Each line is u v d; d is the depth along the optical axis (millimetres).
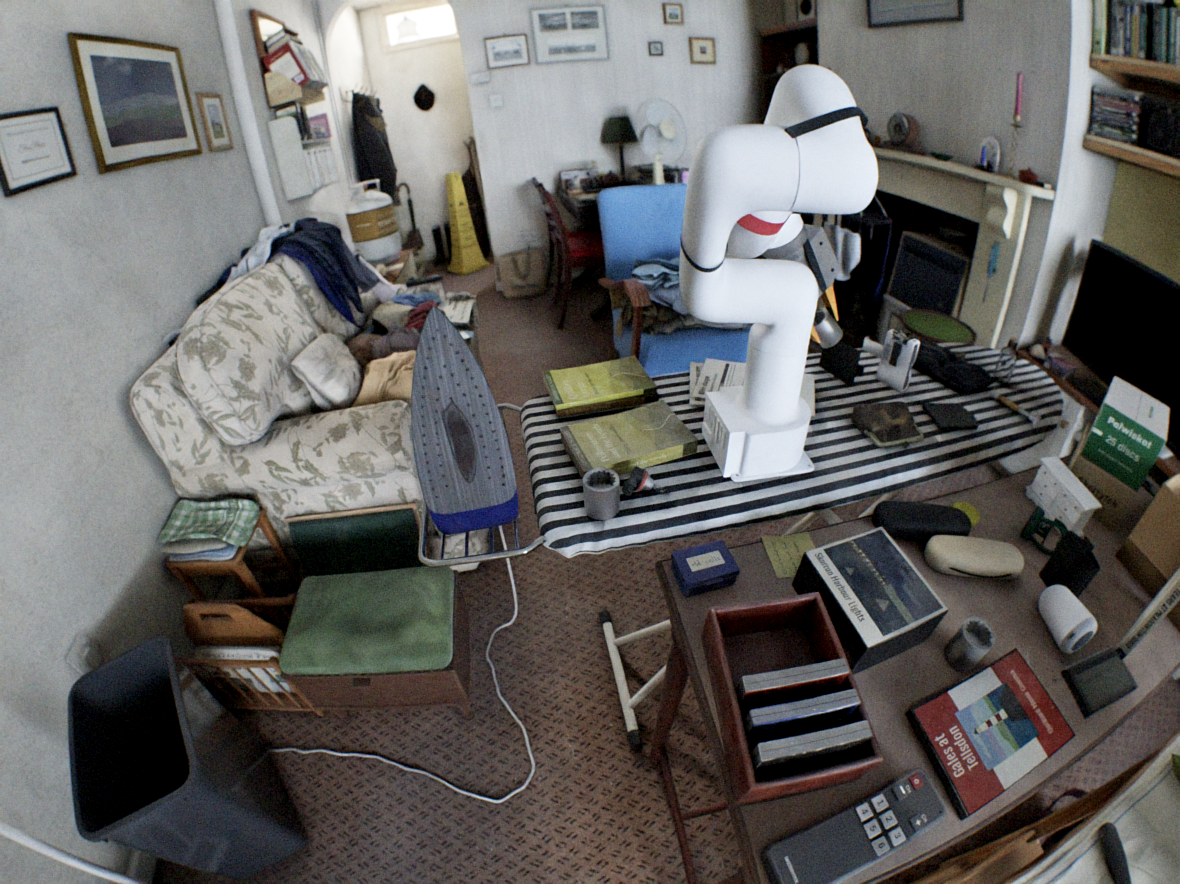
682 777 954
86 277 987
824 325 703
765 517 613
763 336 566
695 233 439
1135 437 403
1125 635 332
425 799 978
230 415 1147
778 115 386
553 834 888
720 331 1962
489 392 609
